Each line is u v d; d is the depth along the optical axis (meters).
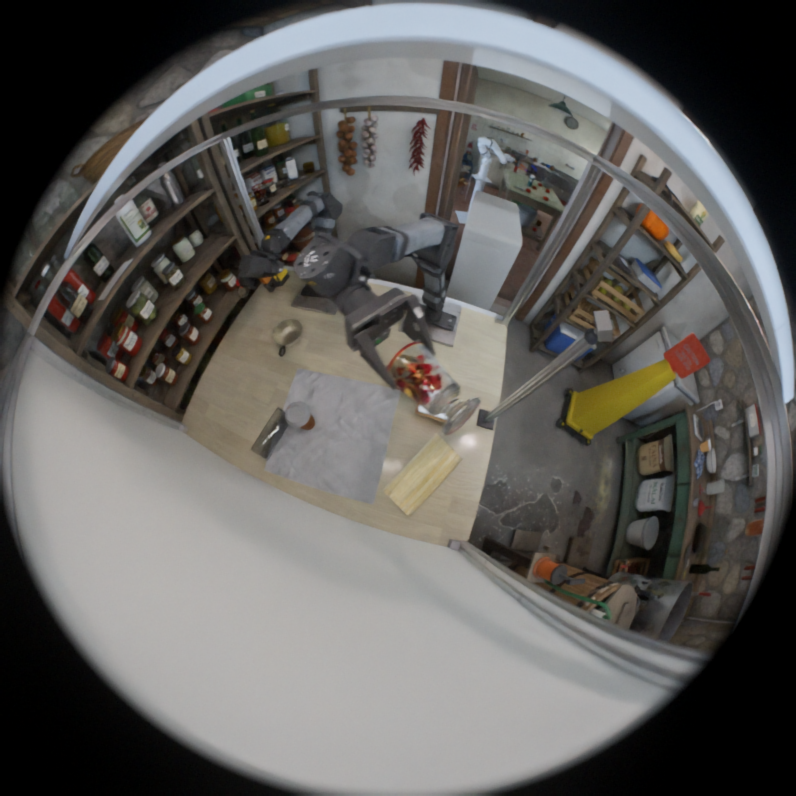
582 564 1.237
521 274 2.269
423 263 0.557
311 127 0.781
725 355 0.577
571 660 0.081
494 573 0.374
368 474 0.694
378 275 2.067
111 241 0.308
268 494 0.537
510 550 1.011
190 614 0.068
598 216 0.831
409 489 0.675
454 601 0.246
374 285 0.959
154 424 0.501
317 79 0.406
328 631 0.127
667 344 1.076
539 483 1.495
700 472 0.624
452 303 0.921
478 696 0.064
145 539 0.102
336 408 0.762
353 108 0.648
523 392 0.512
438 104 0.247
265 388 0.777
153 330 0.576
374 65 0.346
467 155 3.116
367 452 0.717
